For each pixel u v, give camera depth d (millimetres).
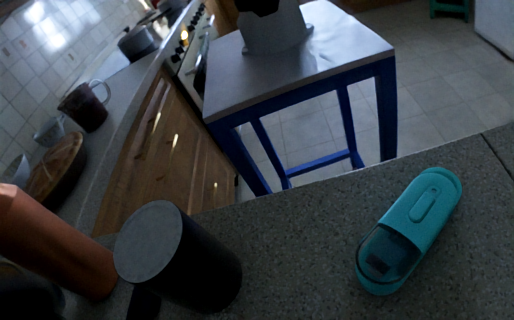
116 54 1287
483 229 183
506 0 1110
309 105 1817
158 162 796
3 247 180
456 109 1324
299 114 1794
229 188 1315
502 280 151
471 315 149
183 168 939
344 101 965
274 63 526
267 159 1639
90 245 279
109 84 903
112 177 586
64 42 1085
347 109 995
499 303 142
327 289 212
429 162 246
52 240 226
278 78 482
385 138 588
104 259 290
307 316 203
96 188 485
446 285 173
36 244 208
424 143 1283
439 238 198
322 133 1606
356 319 187
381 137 611
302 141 1626
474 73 1430
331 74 453
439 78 1524
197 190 993
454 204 181
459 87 1412
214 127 509
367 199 250
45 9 951
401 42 1927
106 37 1445
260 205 294
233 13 2456
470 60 1516
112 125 614
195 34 1348
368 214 240
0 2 477
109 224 540
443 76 1522
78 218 422
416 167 249
